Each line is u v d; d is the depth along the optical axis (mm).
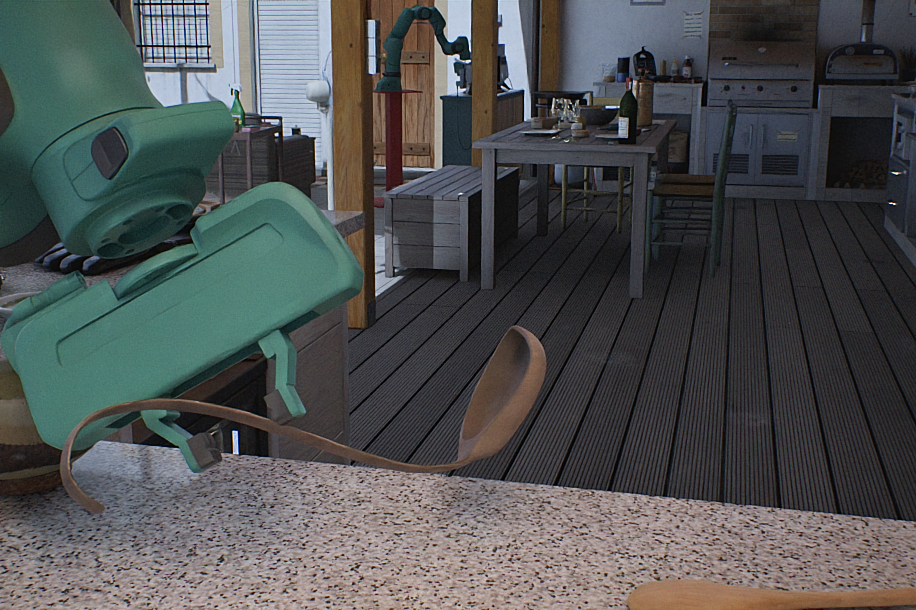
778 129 8835
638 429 3671
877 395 4034
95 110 618
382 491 808
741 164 8959
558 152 5475
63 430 617
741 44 8989
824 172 8817
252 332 615
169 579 676
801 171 8860
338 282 613
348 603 648
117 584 669
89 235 629
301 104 10583
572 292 5697
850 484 3224
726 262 6417
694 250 6782
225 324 616
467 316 5152
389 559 703
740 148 8936
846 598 641
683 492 3164
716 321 5077
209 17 10623
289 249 619
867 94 8619
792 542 728
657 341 4737
